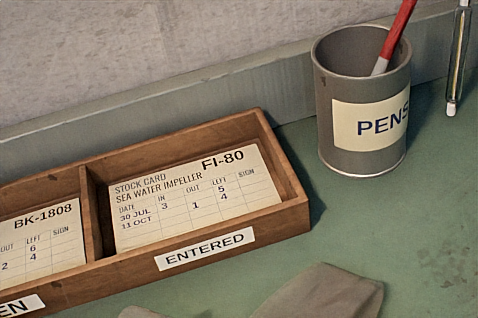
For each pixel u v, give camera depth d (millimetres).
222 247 384
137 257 367
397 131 407
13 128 431
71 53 419
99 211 441
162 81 446
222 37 448
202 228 373
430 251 372
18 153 433
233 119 456
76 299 378
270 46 466
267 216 376
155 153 456
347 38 422
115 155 446
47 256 412
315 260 382
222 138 466
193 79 442
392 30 393
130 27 420
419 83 505
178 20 427
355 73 445
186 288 381
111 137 448
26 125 431
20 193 444
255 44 460
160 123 453
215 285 379
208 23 436
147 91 439
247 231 380
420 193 411
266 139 441
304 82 467
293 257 387
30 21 394
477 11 469
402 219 396
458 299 342
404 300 348
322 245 390
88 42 418
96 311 378
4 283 399
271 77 454
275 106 475
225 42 451
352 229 396
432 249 373
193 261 386
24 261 412
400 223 393
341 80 372
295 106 481
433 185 414
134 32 423
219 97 453
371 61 434
